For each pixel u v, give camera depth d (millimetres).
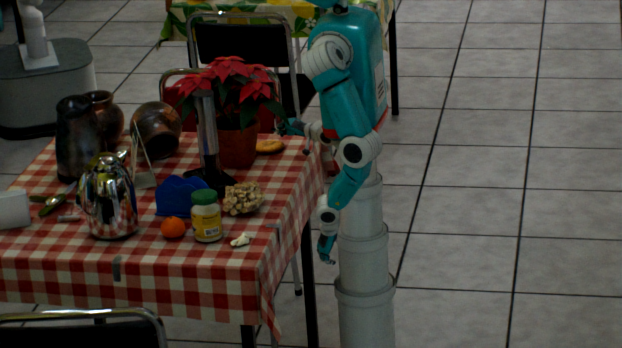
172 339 4206
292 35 4933
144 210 3381
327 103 3025
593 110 5708
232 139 3521
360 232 3314
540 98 5871
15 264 3188
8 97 5721
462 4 7177
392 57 5684
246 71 3465
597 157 5265
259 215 3314
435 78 6178
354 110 3015
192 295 3125
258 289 3084
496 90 5992
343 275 3392
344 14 3109
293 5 4893
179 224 3211
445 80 6146
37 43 5830
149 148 3658
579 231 4702
